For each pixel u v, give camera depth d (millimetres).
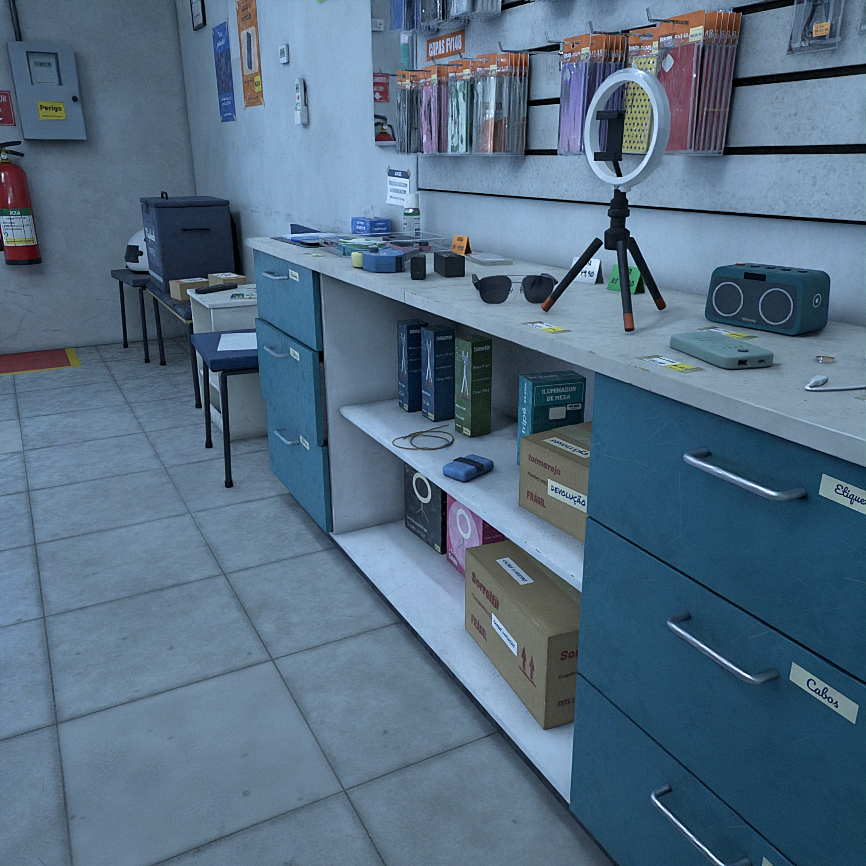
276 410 2505
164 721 1667
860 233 1159
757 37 1238
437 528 2117
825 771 840
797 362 985
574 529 1398
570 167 1675
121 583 2197
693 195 1394
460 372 1879
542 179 1766
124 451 3160
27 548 2398
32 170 4482
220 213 3969
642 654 1075
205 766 1545
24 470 2983
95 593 2150
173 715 1684
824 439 762
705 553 940
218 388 3221
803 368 958
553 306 1350
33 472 2963
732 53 1265
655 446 986
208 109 4307
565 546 1375
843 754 817
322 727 1643
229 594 2135
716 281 1192
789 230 1259
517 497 1569
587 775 1243
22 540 2448
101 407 3706
